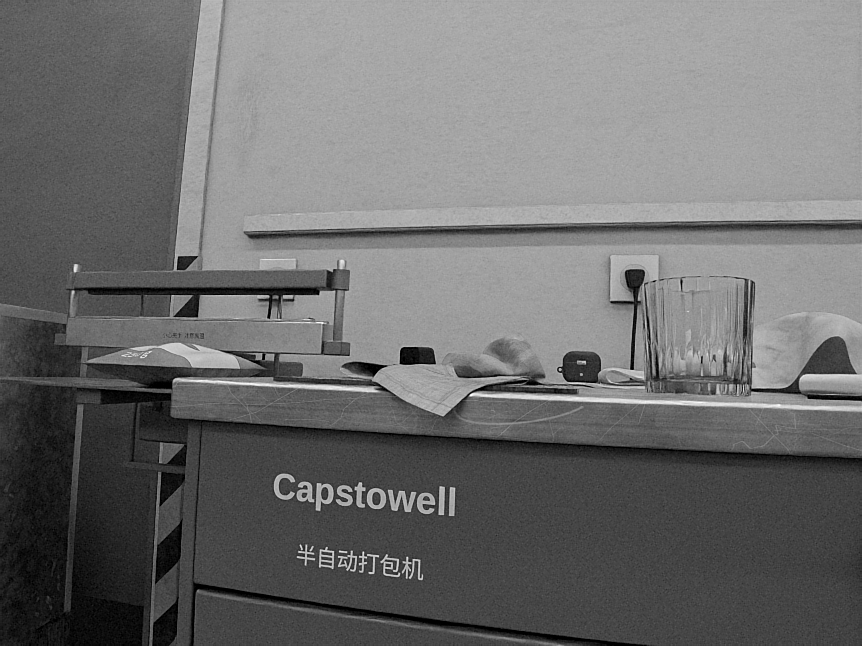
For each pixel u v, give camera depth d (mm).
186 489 392
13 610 905
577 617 326
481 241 1030
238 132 1173
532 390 358
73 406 1068
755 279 918
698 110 966
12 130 1448
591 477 332
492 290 1016
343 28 1142
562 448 338
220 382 384
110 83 1385
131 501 1245
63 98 1417
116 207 1338
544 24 1046
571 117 1016
